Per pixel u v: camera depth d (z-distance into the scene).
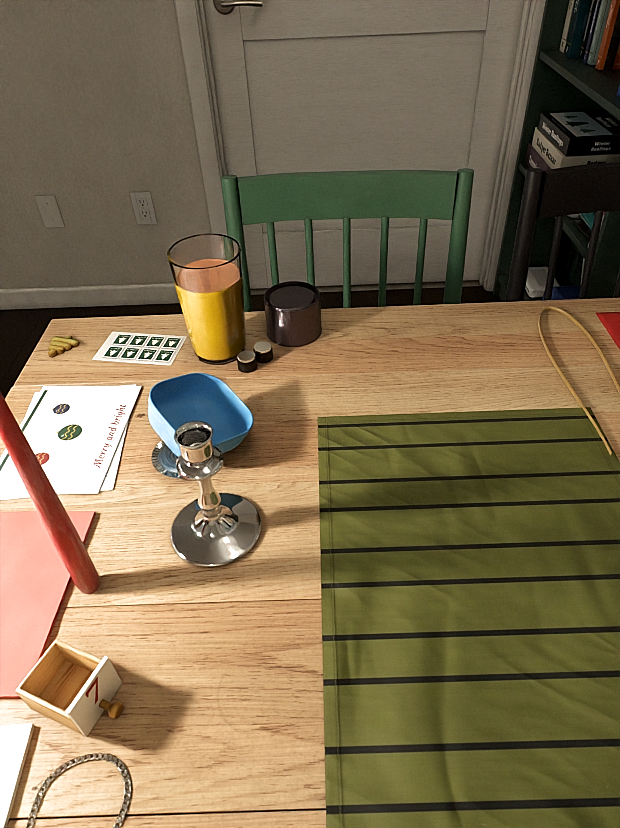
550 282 1.033
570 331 0.822
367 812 0.407
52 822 0.410
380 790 0.417
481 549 0.561
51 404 0.737
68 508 0.617
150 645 0.503
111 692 0.468
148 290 2.313
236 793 0.419
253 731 0.449
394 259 2.323
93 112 1.901
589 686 0.465
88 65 1.814
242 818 0.408
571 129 1.709
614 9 1.481
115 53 1.794
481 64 1.884
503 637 0.496
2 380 2.019
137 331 0.857
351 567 0.551
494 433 0.676
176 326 0.864
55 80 1.839
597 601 0.518
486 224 2.234
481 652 0.488
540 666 0.478
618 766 0.423
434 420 0.696
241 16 1.789
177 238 2.186
